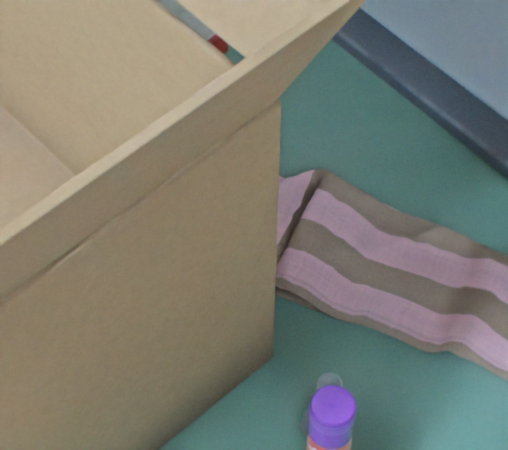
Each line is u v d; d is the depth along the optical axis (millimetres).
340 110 838
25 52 756
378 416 726
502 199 803
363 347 749
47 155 813
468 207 799
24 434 603
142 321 614
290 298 764
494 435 721
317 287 755
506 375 728
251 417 726
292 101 842
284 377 739
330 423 631
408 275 769
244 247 639
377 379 738
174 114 431
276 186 624
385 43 851
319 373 740
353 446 717
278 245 778
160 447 714
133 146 424
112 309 589
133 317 606
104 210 502
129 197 520
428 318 751
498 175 812
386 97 844
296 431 721
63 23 695
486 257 769
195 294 634
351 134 828
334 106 840
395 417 726
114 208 518
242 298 672
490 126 816
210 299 648
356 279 765
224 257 631
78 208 450
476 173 813
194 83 624
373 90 847
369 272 769
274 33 572
